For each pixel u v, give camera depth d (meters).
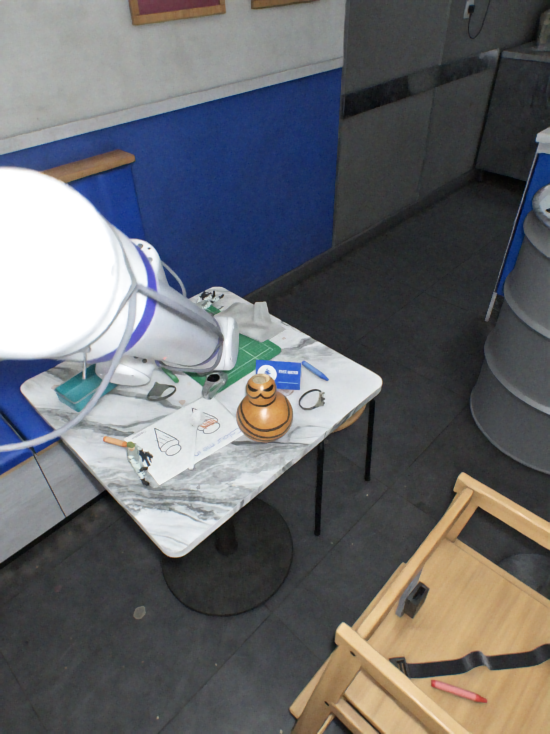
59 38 1.467
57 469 1.516
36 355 0.356
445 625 0.949
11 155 1.512
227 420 1.060
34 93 1.483
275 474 0.958
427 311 2.634
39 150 1.563
